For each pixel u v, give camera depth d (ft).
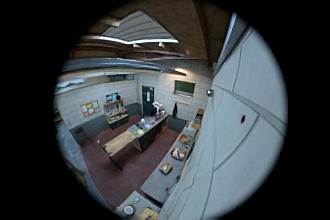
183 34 2.609
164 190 3.208
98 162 5.444
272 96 0.179
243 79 0.547
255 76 0.338
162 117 11.106
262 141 0.196
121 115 12.305
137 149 8.574
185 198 0.761
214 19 1.031
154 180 3.746
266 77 0.220
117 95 10.528
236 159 0.347
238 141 0.420
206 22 1.296
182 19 1.495
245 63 0.492
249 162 0.223
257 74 0.311
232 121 0.651
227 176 0.333
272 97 0.179
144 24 2.329
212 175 0.559
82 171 3.410
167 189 3.249
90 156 5.569
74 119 5.423
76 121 5.714
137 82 13.380
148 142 8.969
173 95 10.779
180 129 12.338
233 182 0.245
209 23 1.289
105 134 9.537
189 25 1.757
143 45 6.030
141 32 3.328
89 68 1.200
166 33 3.200
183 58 5.269
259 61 0.266
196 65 7.827
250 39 0.311
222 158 0.549
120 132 10.766
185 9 0.990
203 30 1.516
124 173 5.529
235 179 0.247
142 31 3.175
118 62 1.948
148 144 9.101
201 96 8.932
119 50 8.469
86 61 1.064
